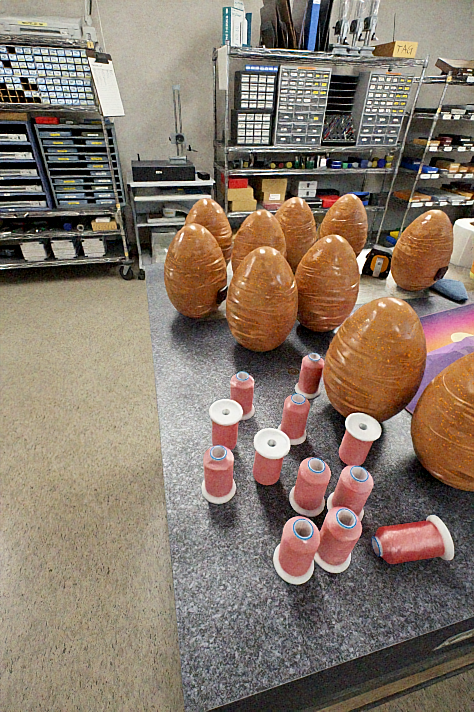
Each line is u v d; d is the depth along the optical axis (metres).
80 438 1.549
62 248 2.621
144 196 2.565
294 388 0.566
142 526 1.240
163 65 2.585
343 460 0.440
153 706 0.875
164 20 2.442
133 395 1.781
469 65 2.515
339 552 0.326
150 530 1.230
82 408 1.697
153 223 2.799
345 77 2.748
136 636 0.987
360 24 2.269
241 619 0.312
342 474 0.367
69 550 1.168
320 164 2.734
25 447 1.501
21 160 2.239
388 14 2.738
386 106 2.613
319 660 0.291
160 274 0.913
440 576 0.346
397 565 0.353
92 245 2.667
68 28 1.932
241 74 2.342
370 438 0.397
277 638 0.302
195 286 0.641
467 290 0.884
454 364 0.381
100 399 1.750
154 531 1.227
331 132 2.662
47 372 1.908
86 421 1.630
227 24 2.111
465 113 2.694
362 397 0.433
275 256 0.537
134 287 2.783
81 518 1.257
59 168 2.368
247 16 2.217
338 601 0.326
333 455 0.460
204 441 0.473
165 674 0.924
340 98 2.864
